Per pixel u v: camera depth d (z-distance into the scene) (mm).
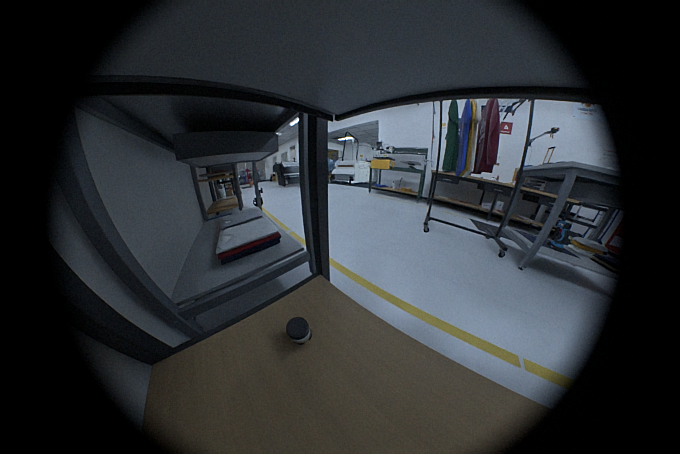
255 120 426
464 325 279
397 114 2462
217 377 93
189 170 667
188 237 500
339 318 259
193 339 141
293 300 304
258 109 340
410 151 2460
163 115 155
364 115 3102
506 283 366
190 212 607
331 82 111
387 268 678
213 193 1481
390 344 187
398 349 173
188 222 545
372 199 2400
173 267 287
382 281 589
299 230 1146
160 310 136
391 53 58
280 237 572
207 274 328
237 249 422
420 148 2244
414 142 2468
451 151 719
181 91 53
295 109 165
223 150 397
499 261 538
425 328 322
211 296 268
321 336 214
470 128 570
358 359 165
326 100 156
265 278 409
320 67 84
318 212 332
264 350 167
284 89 116
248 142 468
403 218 1448
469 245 798
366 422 66
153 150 235
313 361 162
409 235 1042
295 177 4625
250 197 2826
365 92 129
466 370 93
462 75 55
